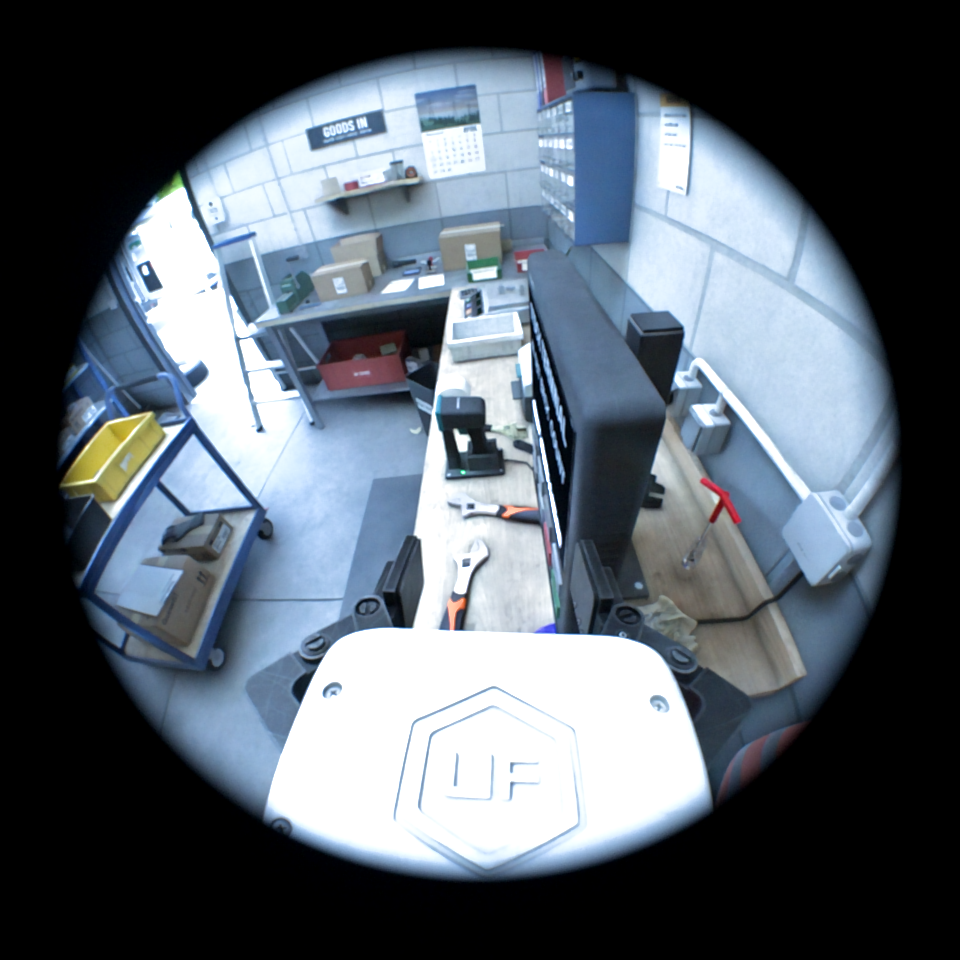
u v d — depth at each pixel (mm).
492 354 1270
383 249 2442
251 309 2711
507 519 776
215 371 3793
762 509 552
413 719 80
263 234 2327
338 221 2300
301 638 1549
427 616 646
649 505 741
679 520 718
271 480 2341
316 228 2324
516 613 630
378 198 2210
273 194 2149
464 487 859
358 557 1821
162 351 3003
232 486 2351
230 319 2415
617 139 794
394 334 2716
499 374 1201
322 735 77
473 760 72
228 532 1768
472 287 1850
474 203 2245
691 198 628
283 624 1605
